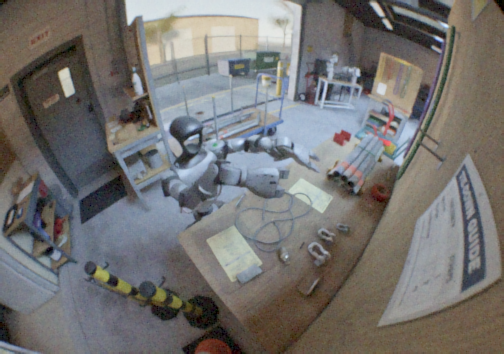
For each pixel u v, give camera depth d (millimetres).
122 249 1554
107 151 2268
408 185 561
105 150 2234
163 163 1890
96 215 1839
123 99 1913
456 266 85
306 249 700
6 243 541
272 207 862
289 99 4434
